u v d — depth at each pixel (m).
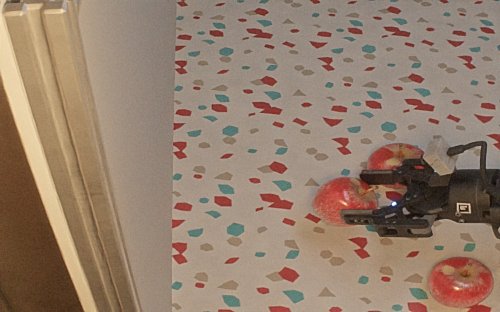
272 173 1.210
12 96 0.318
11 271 0.926
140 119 0.775
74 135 0.338
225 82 1.353
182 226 1.142
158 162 0.963
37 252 0.893
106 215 0.384
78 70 0.309
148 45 0.889
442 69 1.374
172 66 1.315
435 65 1.381
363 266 1.090
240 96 1.329
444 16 1.481
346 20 1.471
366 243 1.117
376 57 1.397
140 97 0.783
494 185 0.990
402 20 1.472
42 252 0.894
